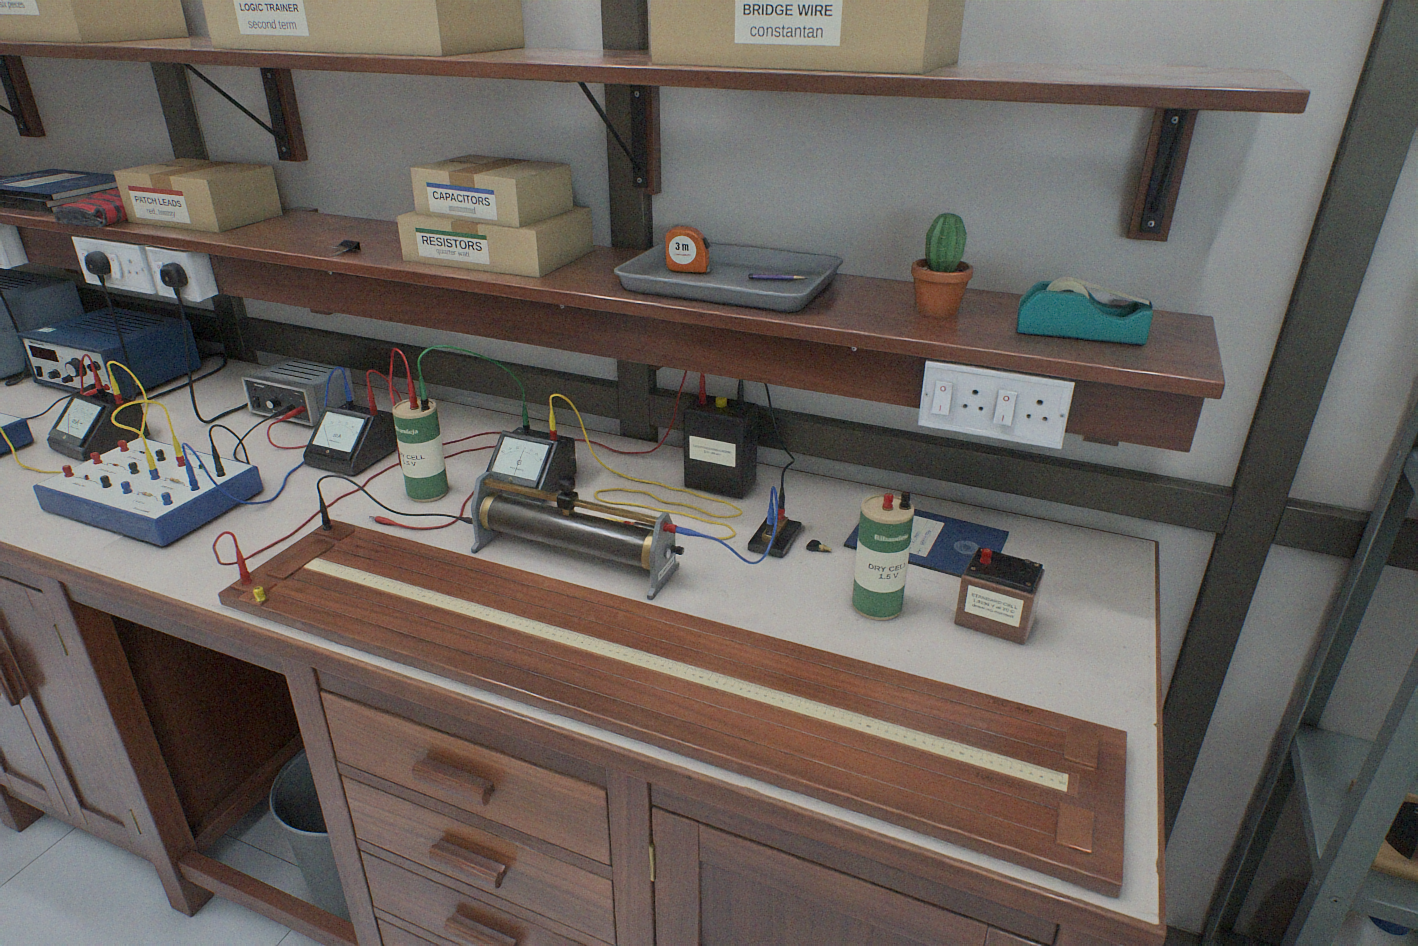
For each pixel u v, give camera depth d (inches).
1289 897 62.25
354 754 50.10
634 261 52.98
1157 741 39.85
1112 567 51.63
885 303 49.64
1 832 76.37
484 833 48.31
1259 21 42.69
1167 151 45.33
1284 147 44.38
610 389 65.44
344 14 50.50
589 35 55.84
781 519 54.19
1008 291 52.44
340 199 69.11
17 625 60.54
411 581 49.06
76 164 79.07
